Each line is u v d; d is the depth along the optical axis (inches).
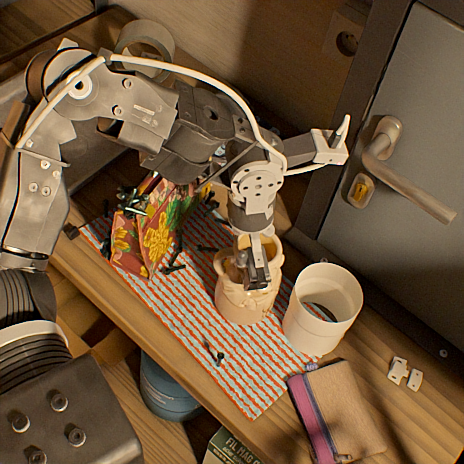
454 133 28.57
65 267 36.89
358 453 32.17
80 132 43.14
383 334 36.92
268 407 33.39
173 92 23.01
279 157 25.71
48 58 21.33
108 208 39.78
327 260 39.19
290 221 41.03
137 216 32.33
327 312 37.31
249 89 47.61
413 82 28.54
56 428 18.20
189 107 23.75
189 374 33.91
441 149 29.53
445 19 25.99
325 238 39.00
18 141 20.63
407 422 33.88
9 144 20.99
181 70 20.93
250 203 27.02
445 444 33.43
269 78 45.53
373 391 34.70
